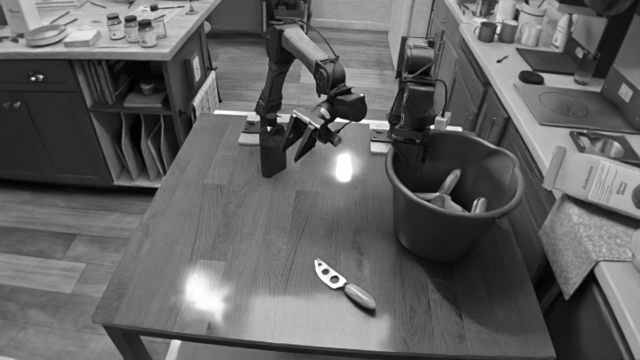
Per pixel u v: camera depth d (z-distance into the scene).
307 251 1.088
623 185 0.948
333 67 1.000
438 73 2.742
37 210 2.168
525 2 1.941
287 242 1.109
